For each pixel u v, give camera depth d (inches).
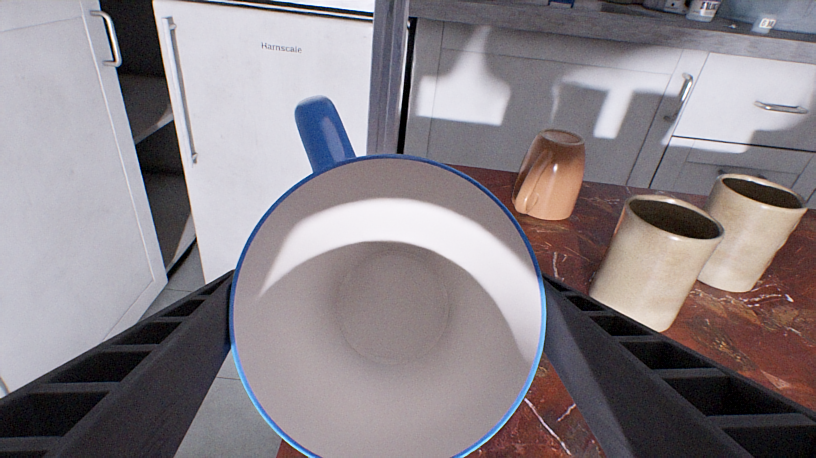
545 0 51.12
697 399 3.19
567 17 34.37
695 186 42.91
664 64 36.85
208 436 39.49
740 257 18.38
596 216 23.90
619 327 4.16
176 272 57.42
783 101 38.24
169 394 3.47
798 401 14.47
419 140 41.37
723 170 41.90
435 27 36.06
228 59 38.51
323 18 36.61
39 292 32.01
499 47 36.68
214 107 40.89
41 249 31.77
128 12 57.68
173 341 3.55
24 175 29.67
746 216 17.68
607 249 16.97
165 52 38.42
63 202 33.36
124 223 41.09
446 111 39.93
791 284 20.24
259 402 4.65
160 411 3.32
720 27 38.02
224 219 47.56
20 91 28.68
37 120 30.23
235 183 45.12
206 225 48.08
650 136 40.22
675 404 2.81
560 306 4.56
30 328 31.55
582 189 26.64
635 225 15.22
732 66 36.89
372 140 12.08
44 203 31.59
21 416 2.81
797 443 2.66
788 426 2.62
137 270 44.00
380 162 5.26
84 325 37.15
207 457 37.93
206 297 4.51
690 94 38.30
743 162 41.22
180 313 4.32
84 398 2.87
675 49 36.19
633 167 41.99
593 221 23.39
